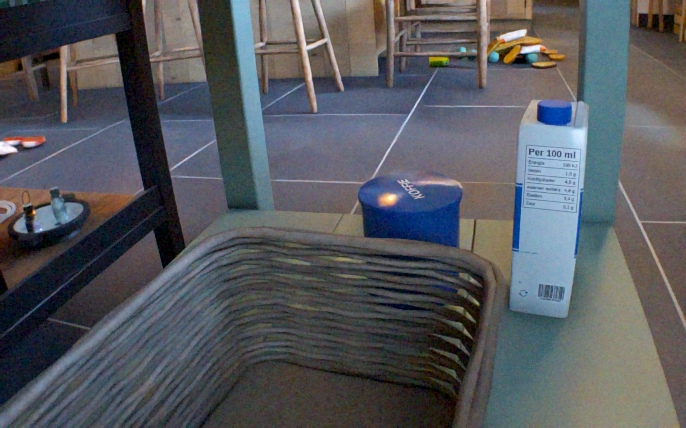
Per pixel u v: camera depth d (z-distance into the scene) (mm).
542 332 484
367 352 479
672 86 2098
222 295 435
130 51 728
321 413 398
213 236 429
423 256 397
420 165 1388
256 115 783
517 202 476
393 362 429
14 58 510
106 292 886
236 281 443
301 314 442
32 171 1570
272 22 2579
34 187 1425
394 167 1386
